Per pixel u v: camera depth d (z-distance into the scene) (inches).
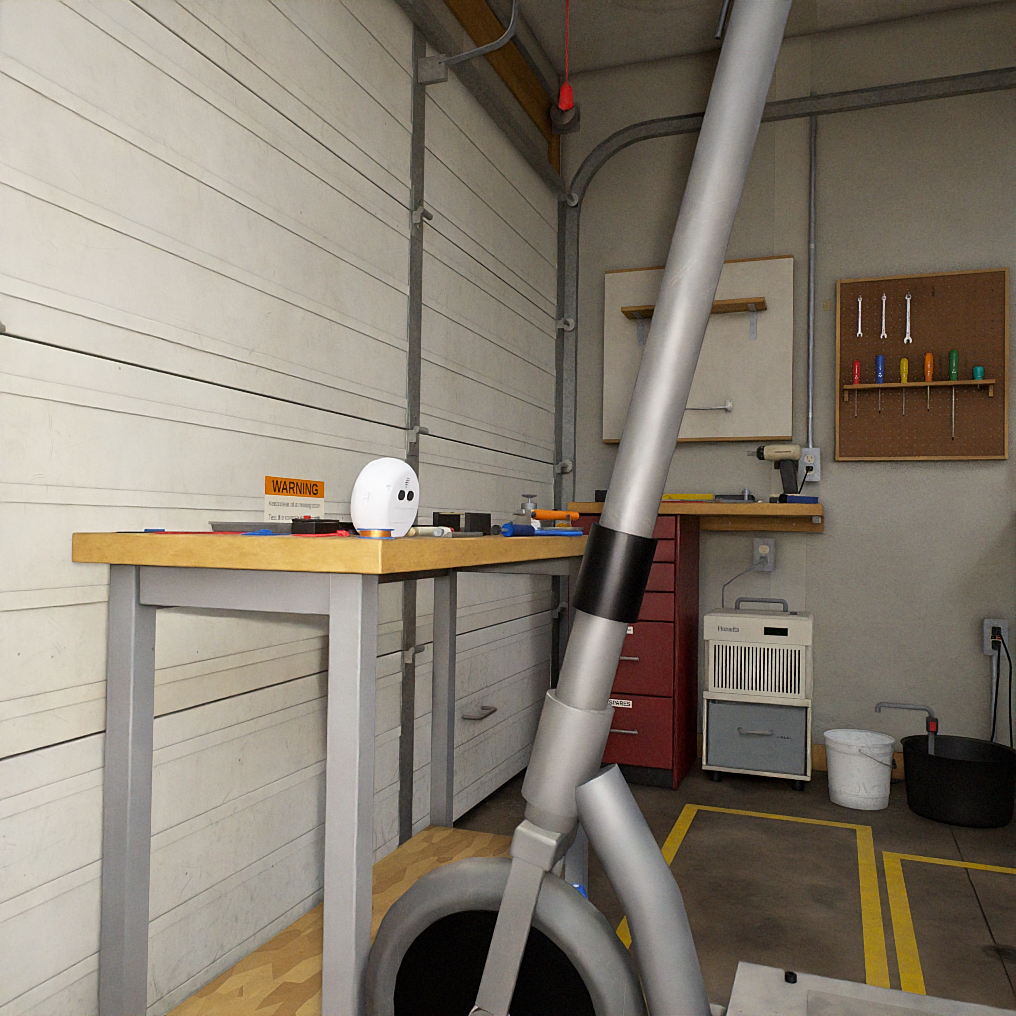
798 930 73.46
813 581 123.98
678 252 23.64
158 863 54.20
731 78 23.18
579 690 24.20
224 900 60.11
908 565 119.80
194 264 56.75
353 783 37.86
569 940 24.01
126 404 51.27
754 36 23.01
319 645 70.68
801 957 68.81
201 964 57.97
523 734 117.56
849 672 122.06
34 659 45.68
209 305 58.14
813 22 123.00
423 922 25.66
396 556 37.58
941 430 117.94
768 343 124.70
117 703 42.44
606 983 23.70
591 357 136.01
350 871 37.81
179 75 55.15
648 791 111.58
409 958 25.81
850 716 121.88
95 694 49.32
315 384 70.02
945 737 111.02
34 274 45.47
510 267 111.02
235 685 61.01
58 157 46.80
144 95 52.55
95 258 49.19
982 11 118.29
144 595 42.42
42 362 45.98
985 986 64.87
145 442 52.87
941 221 119.41
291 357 66.91
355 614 38.03
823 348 124.27
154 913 53.92
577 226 132.14
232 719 60.74
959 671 117.34
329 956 38.07
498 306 107.54
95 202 49.16
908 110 121.18
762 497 126.66
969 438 116.75
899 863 88.66
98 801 49.74
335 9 72.37
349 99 74.52
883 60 122.44
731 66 23.20
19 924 44.98
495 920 24.91
